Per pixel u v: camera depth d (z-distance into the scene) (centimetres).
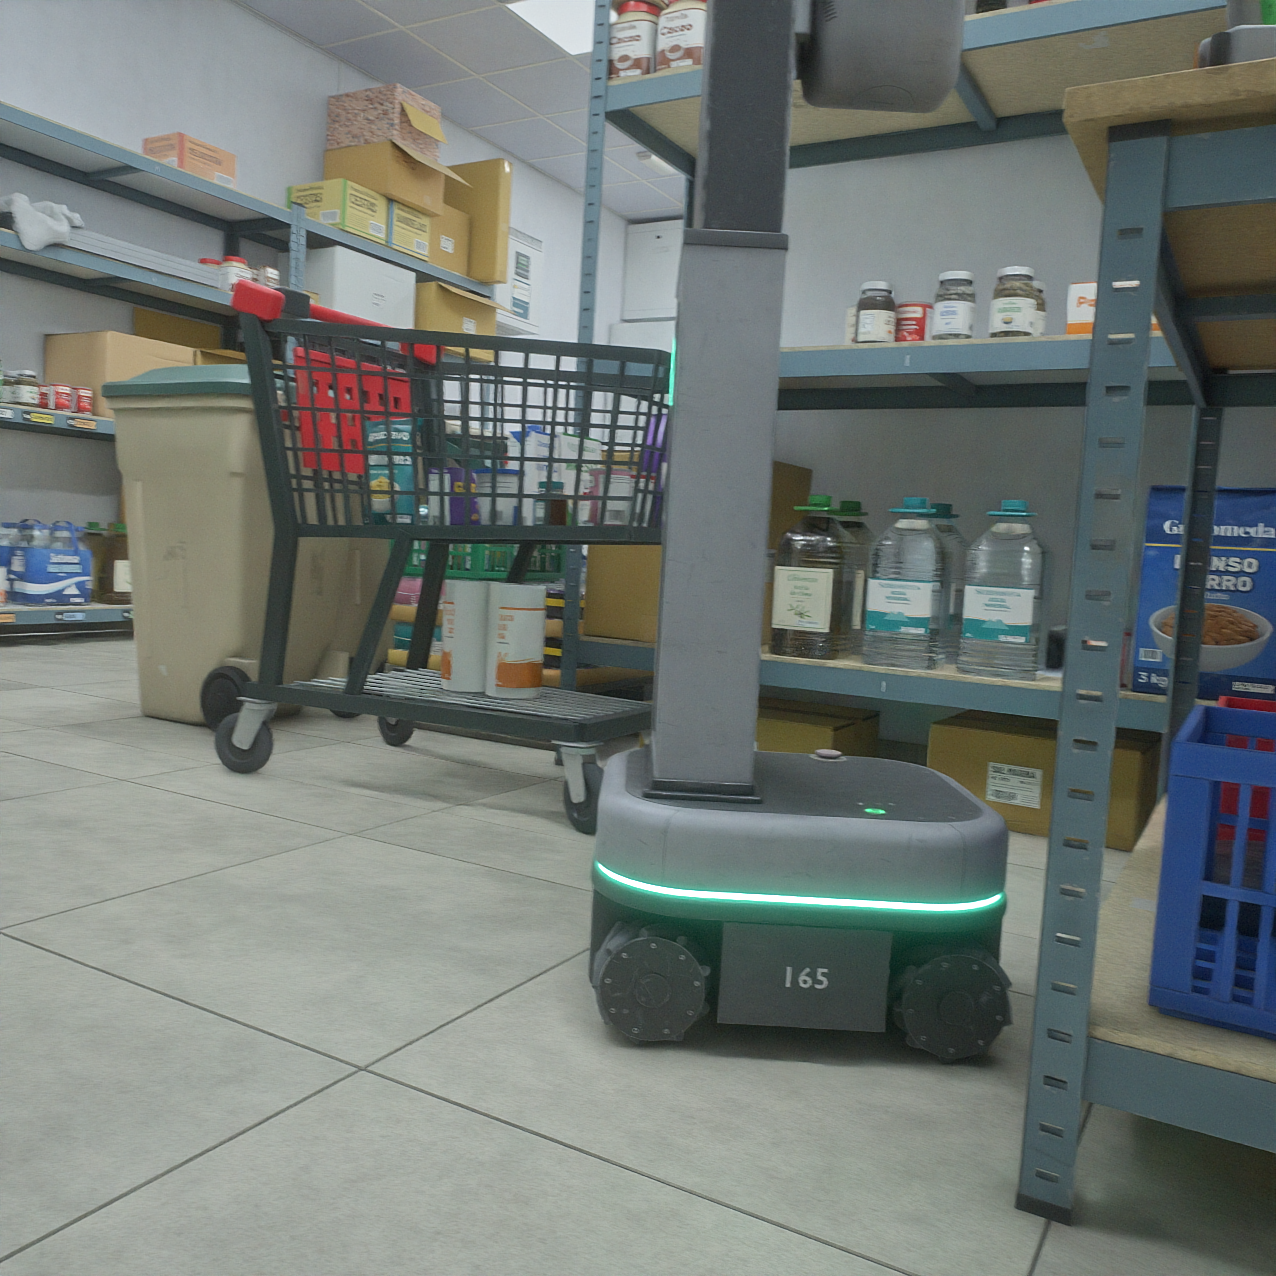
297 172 571.1
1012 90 233.0
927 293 261.8
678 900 110.9
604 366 245.6
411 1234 81.2
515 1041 113.4
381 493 210.5
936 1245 83.4
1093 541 246.0
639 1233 82.8
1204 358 160.4
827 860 110.5
